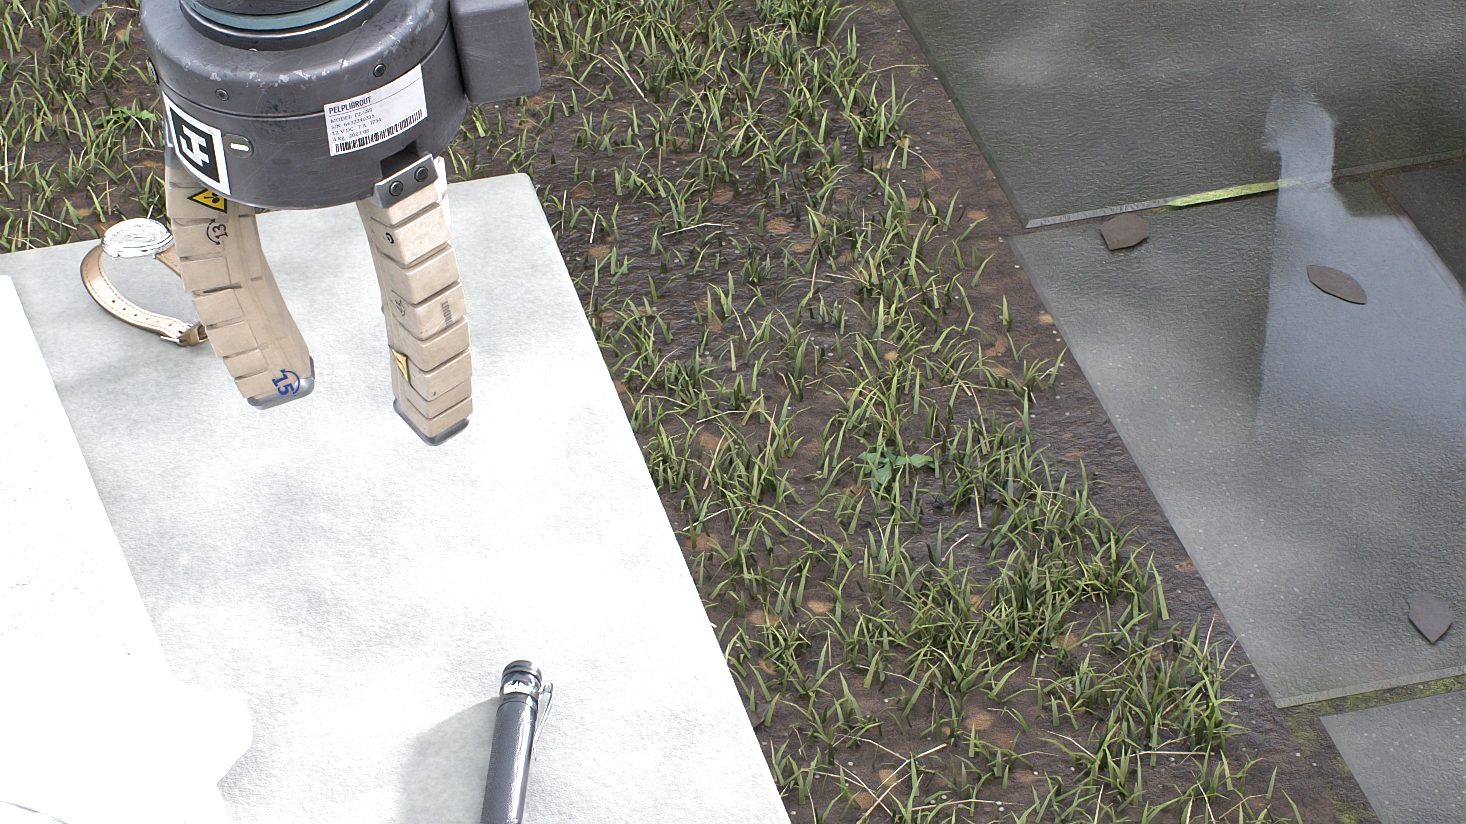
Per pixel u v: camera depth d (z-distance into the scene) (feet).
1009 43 10.589
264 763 4.322
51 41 10.546
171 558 4.628
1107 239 9.769
